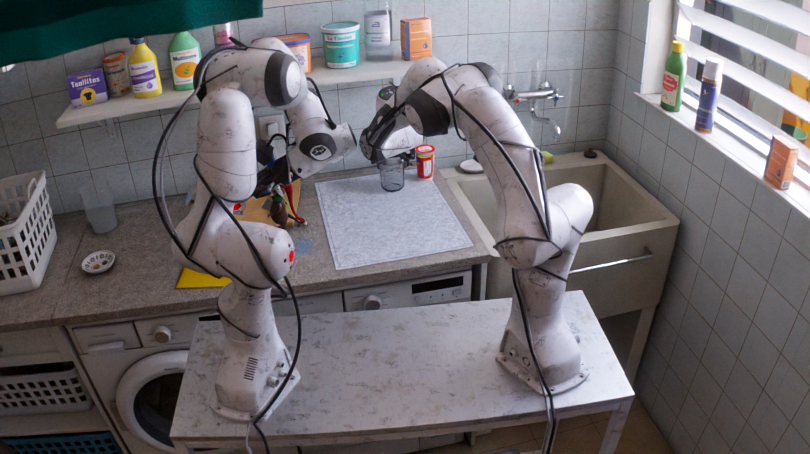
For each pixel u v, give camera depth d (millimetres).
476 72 1197
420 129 1192
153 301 1465
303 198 1918
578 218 1131
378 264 1598
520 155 1096
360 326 1405
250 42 1771
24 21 662
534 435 2152
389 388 1233
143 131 1821
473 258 1622
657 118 1911
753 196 1489
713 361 1752
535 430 2173
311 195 1934
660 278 1919
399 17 1849
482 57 1989
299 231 1747
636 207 2022
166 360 1560
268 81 1028
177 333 1559
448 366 1286
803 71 1366
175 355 1571
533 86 2092
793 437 1361
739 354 1614
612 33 2052
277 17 1752
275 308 1595
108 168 1849
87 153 1800
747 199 1517
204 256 1054
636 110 2032
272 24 1759
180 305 1470
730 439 1664
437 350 1330
